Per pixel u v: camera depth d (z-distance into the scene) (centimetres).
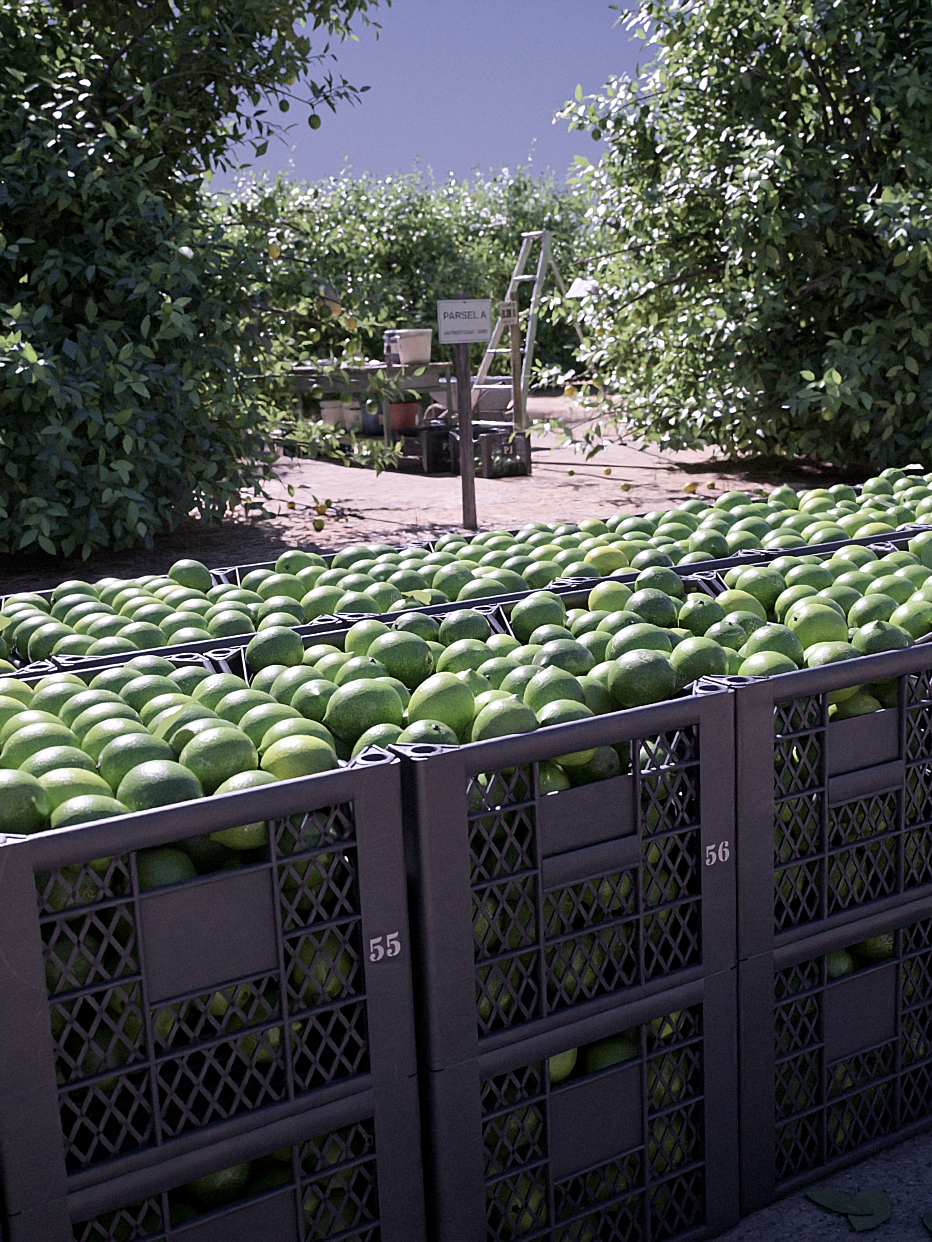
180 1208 117.7
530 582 206.0
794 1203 149.0
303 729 124.9
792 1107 149.1
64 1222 107.2
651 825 133.2
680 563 209.7
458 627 164.9
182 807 106.8
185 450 645.8
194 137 765.4
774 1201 149.5
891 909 151.3
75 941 104.8
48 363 559.3
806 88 821.5
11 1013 102.4
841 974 151.0
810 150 734.4
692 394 857.4
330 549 636.3
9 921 101.3
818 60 823.8
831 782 143.4
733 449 843.8
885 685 151.6
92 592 199.5
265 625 174.4
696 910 136.3
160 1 836.2
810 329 838.3
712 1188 142.4
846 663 141.9
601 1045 137.1
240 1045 116.4
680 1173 139.8
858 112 761.6
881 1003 153.5
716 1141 141.7
